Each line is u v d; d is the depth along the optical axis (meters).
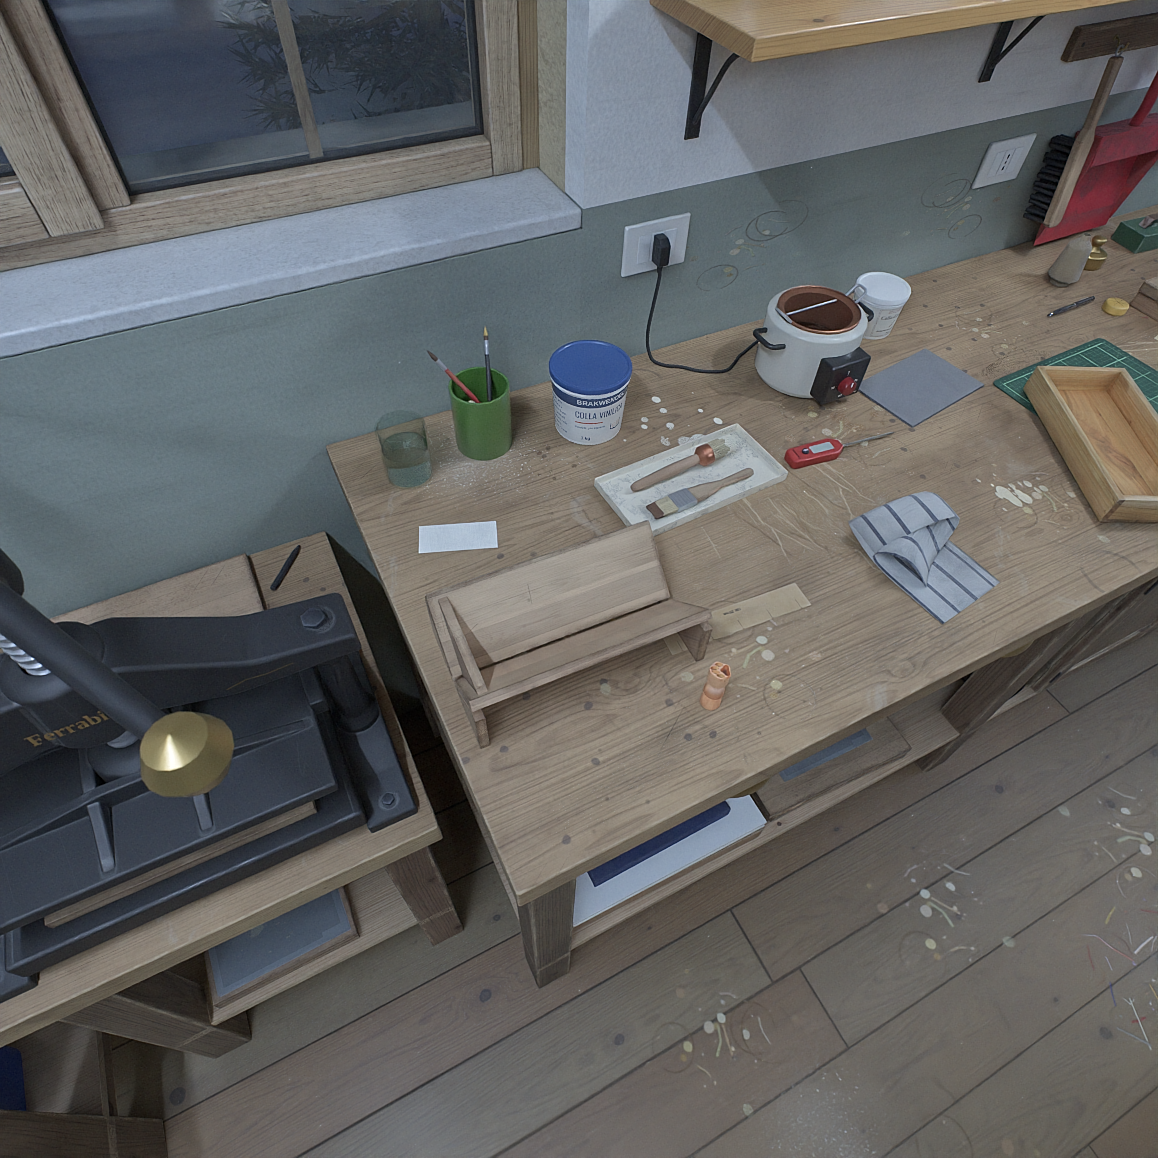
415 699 1.832
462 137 1.083
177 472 1.071
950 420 1.226
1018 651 1.101
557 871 0.762
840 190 1.262
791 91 1.080
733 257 1.261
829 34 0.797
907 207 1.367
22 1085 1.186
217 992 1.252
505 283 1.094
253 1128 1.336
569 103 0.994
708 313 1.330
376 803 0.959
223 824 0.806
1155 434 1.154
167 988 1.140
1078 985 1.516
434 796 1.725
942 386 1.276
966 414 1.237
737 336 1.359
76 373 0.908
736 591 0.993
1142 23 1.278
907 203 1.360
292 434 1.114
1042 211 1.480
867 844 1.683
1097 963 1.542
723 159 1.111
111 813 0.810
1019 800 1.757
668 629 0.844
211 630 0.785
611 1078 1.396
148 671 0.719
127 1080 1.375
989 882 1.638
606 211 1.084
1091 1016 1.482
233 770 0.844
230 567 1.201
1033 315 1.429
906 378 1.287
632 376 1.276
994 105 1.283
